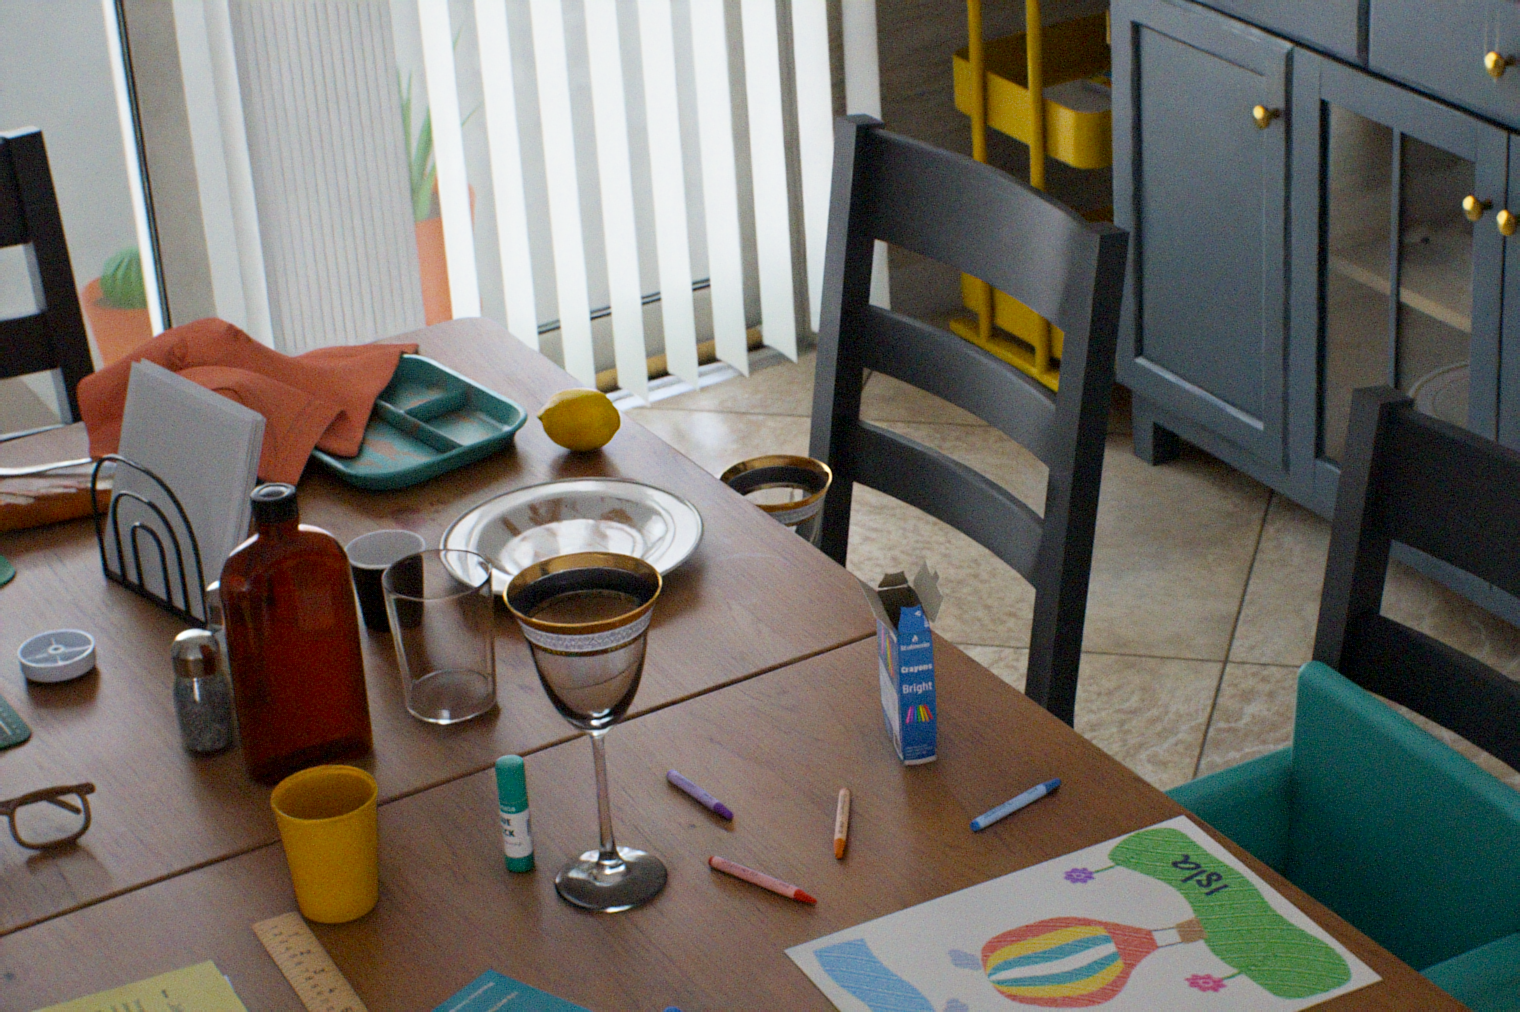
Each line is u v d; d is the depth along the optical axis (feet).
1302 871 8.331
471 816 7.722
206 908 7.432
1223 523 14.372
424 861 7.561
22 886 7.548
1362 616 8.344
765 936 7.231
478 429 9.555
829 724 8.015
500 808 7.449
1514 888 7.605
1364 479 8.211
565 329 15.284
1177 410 14.429
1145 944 7.129
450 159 14.548
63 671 8.337
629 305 15.273
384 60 14.027
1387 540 8.309
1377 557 8.313
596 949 7.217
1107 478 14.808
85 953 7.297
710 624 8.485
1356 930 7.147
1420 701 8.240
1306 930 7.147
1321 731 8.145
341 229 14.224
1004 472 14.909
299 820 7.204
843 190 10.107
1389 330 13.021
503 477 9.293
